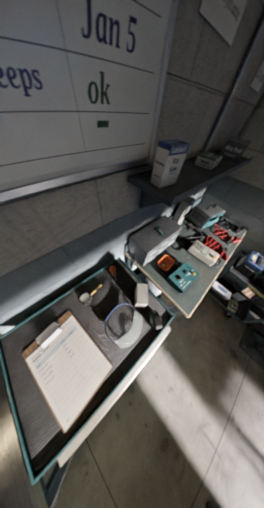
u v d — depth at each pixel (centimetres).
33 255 37.5
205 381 107.4
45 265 43.7
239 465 79.3
